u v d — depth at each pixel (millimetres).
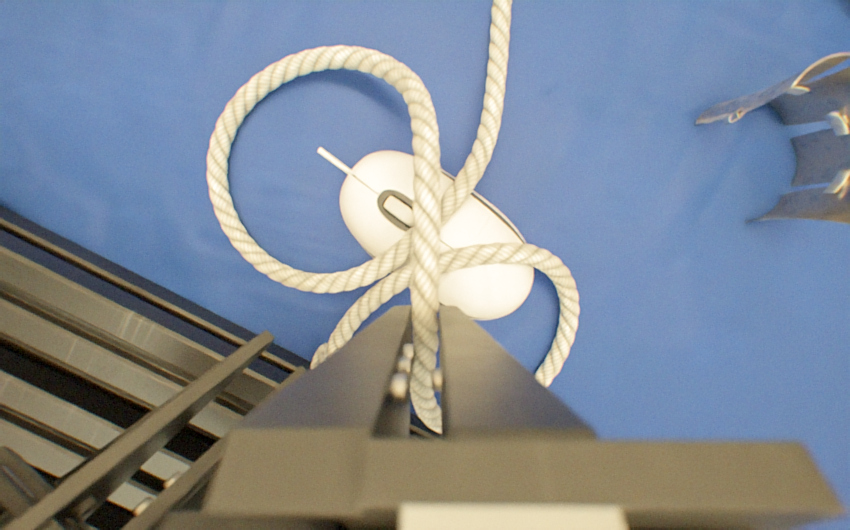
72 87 209
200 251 222
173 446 200
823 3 204
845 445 238
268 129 212
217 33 206
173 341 187
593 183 217
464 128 213
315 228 220
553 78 209
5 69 208
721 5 204
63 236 220
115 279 207
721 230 220
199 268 223
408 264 190
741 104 185
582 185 217
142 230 220
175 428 140
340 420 53
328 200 218
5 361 197
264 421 53
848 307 226
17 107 211
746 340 229
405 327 112
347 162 215
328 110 211
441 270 177
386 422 66
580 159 215
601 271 223
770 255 222
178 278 224
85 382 215
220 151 205
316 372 73
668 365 231
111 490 142
